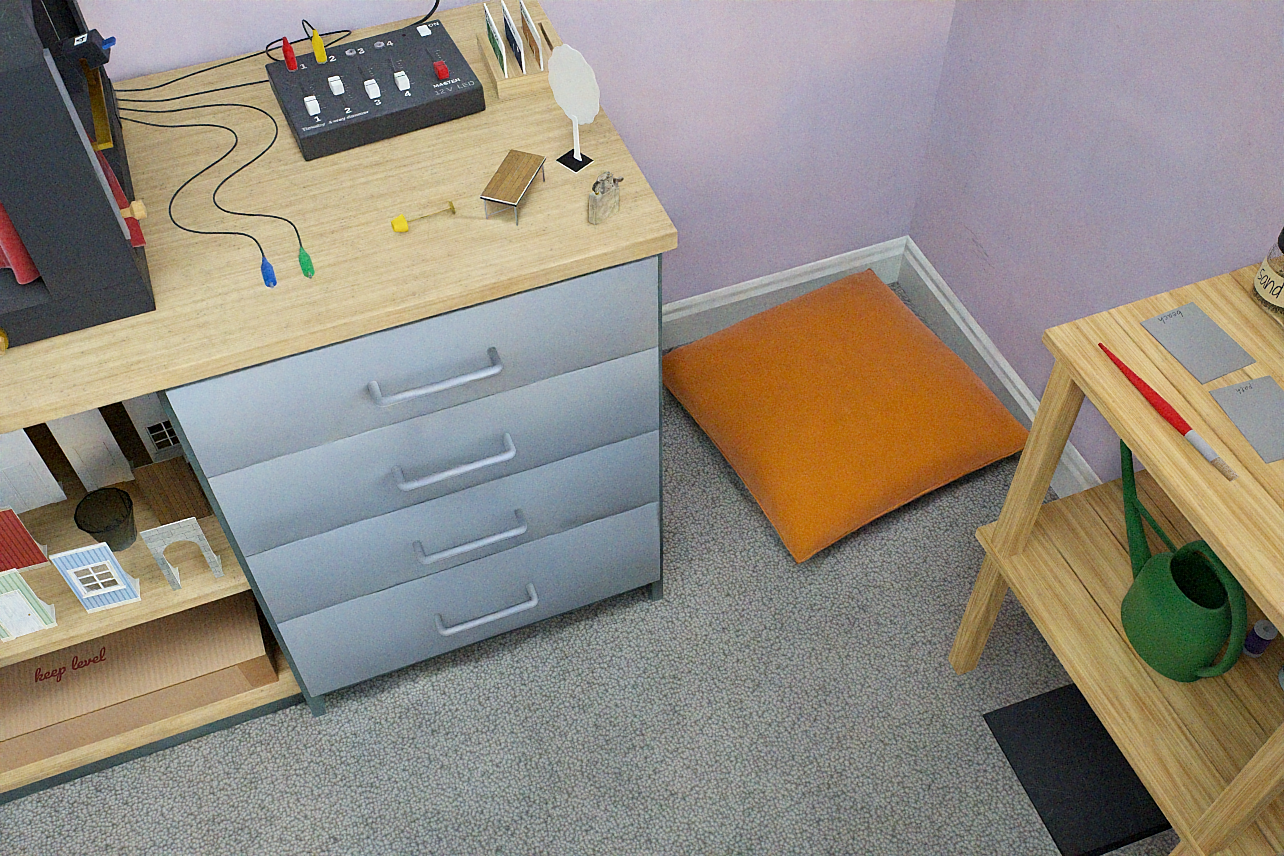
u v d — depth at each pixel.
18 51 0.967
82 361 1.158
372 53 1.409
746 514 1.943
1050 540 1.550
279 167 1.337
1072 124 1.672
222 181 1.320
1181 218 1.522
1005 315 1.979
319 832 1.626
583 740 1.704
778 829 1.621
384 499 1.411
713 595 1.850
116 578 1.411
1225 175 1.430
